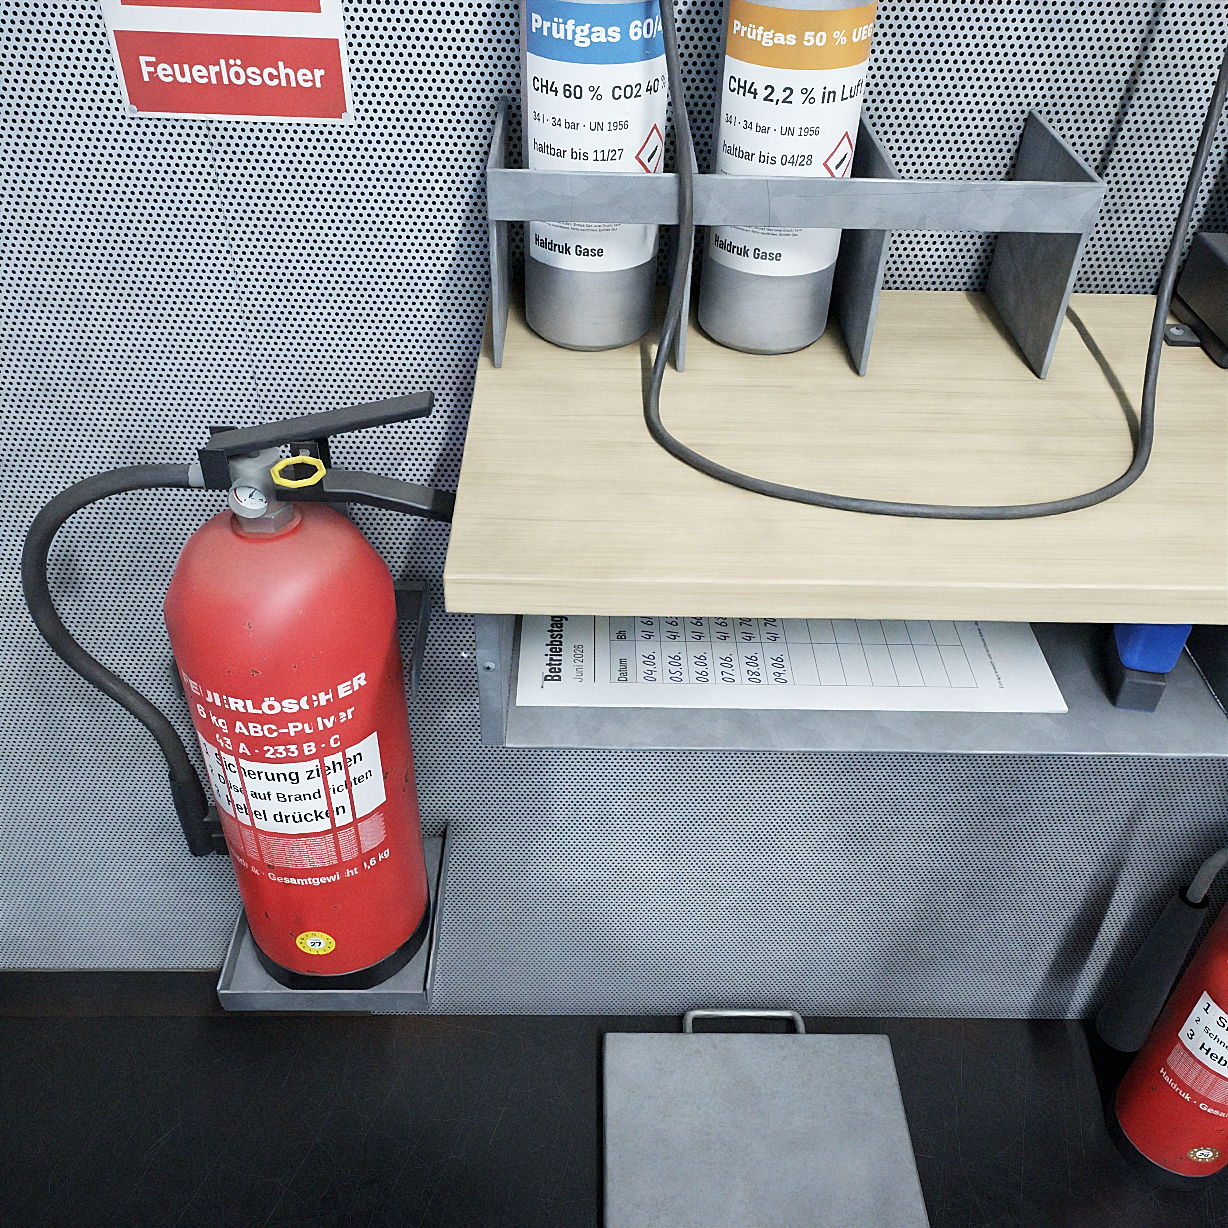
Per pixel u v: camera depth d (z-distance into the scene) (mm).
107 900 1141
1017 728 622
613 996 1257
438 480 838
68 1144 1156
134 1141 1160
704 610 519
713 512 548
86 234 723
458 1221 1110
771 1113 1156
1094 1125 1203
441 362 779
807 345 685
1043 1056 1260
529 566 512
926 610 521
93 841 1085
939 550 530
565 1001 1262
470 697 974
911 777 1044
